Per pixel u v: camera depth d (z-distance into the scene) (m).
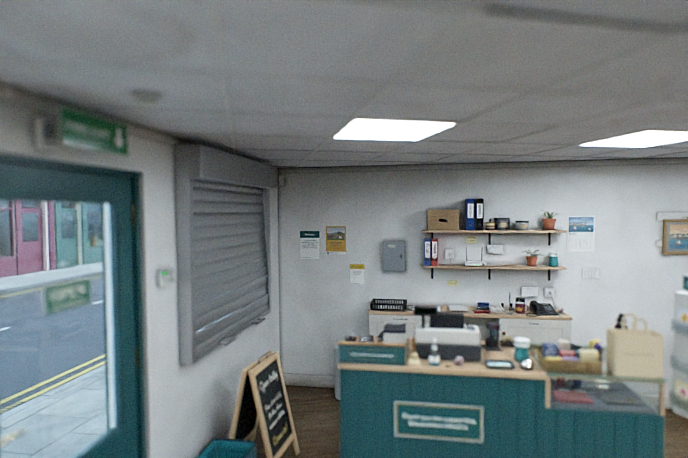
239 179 3.273
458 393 2.602
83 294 2.046
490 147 3.308
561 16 1.110
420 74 1.535
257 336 4.096
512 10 1.078
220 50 1.287
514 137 2.881
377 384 2.676
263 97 1.815
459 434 2.603
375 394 2.687
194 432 2.960
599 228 4.163
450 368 2.602
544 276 4.263
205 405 3.111
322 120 2.290
